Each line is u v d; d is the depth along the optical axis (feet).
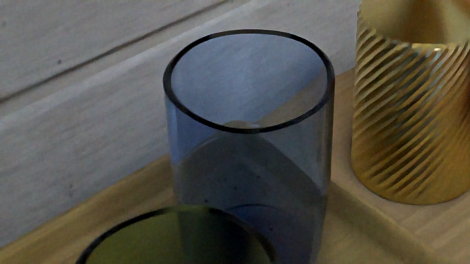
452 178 2.132
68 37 2.004
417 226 2.095
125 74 2.116
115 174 2.176
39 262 1.957
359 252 2.013
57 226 1.964
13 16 1.916
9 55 1.935
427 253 1.936
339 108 2.360
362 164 2.164
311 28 2.410
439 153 2.098
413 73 2.034
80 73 2.067
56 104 2.034
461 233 2.084
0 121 1.978
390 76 2.050
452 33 2.032
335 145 2.268
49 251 1.967
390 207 2.132
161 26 2.137
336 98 2.386
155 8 2.113
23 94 1.999
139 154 2.201
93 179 2.144
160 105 2.197
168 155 2.105
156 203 2.094
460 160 2.128
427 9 2.047
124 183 2.046
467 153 2.133
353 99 2.385
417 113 2.062
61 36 1.994
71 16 1.994
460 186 2.151
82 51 2.033
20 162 2.021
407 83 2.043
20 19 1.927
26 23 1.938
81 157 2.109
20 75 1.963
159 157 2.238
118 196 2.039
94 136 2.113
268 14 2.313
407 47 2.019
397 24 2.040
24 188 2.044
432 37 2.022
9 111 1.991
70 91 2.052
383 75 2.060
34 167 2.045
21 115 1.997
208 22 2.230
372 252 2.013
